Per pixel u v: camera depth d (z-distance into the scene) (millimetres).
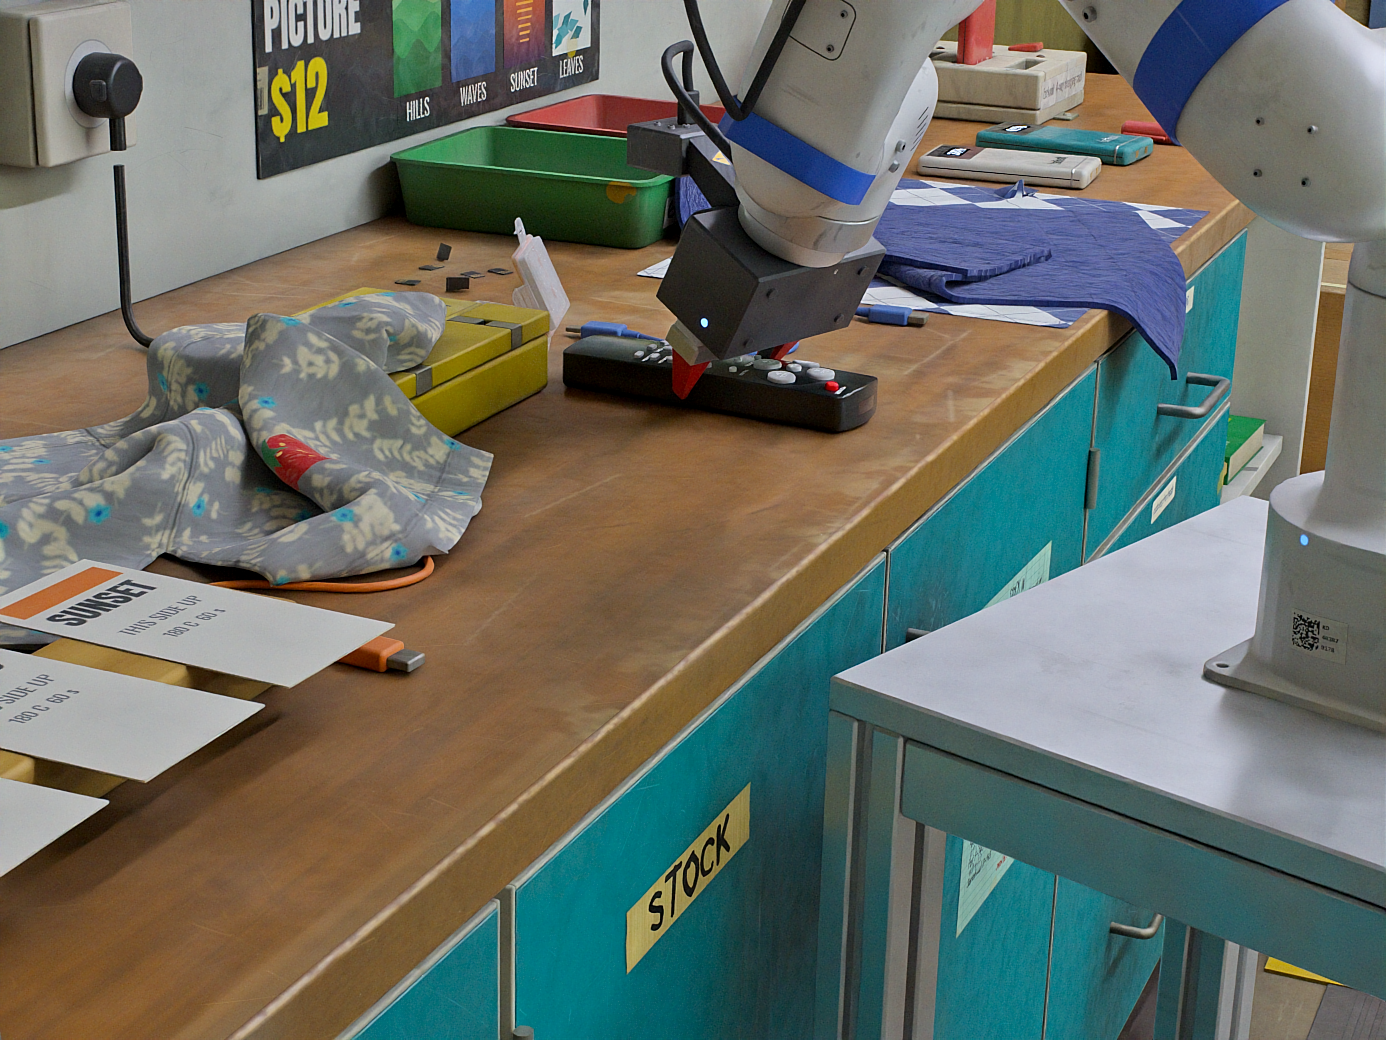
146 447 1083
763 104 1148
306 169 1666
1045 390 1441
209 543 1080
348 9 1679
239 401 1150
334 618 924
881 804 1035
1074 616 1113
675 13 2194
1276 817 917
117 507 1053
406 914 780
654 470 1211
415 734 899
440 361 1227
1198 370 1881
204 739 816
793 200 1166
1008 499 1408
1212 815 923
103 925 755
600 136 1829
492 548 1095
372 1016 774
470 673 956
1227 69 897
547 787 866
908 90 1186
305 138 1653
